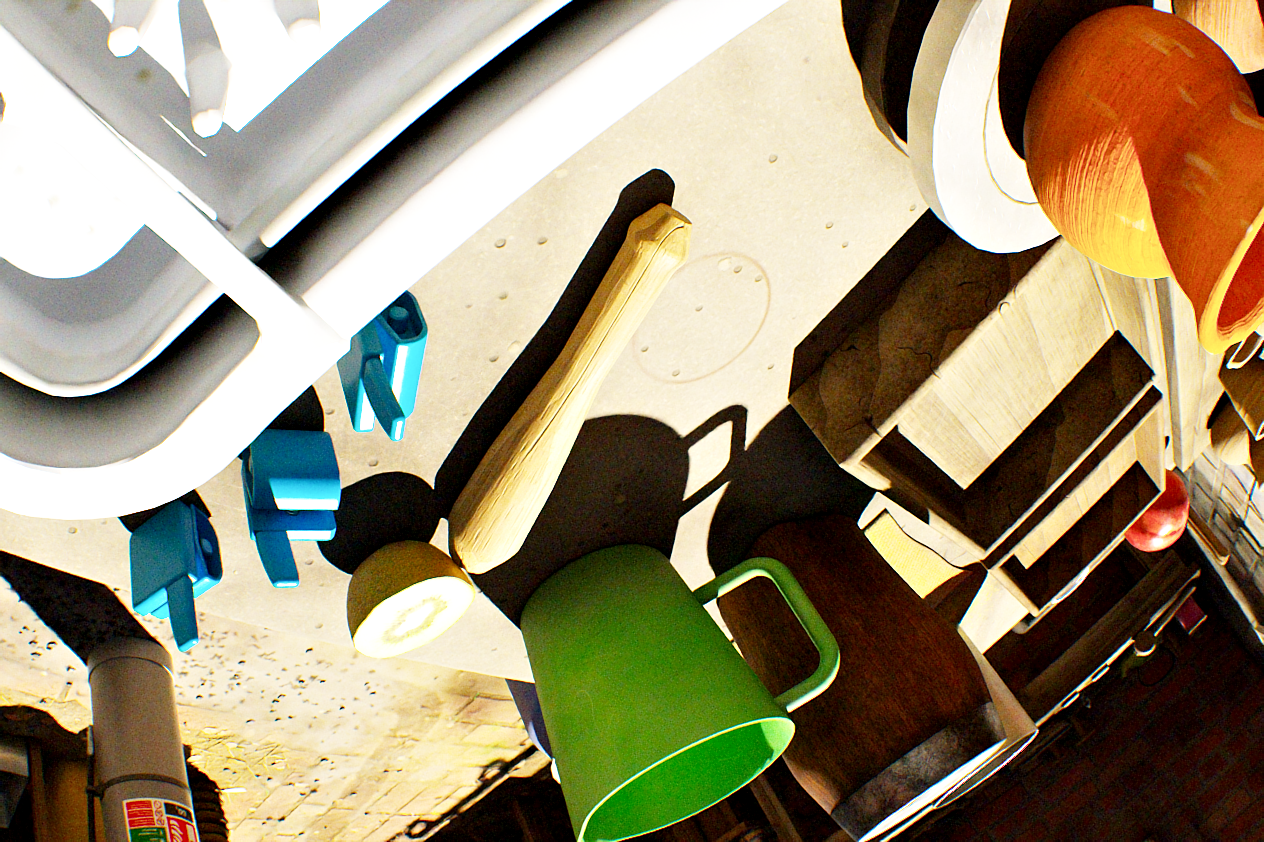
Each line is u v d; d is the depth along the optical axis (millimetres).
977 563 717
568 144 180
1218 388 715
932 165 258
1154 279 517
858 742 411
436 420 320
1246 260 228
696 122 277
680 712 351
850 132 309
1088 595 2731
